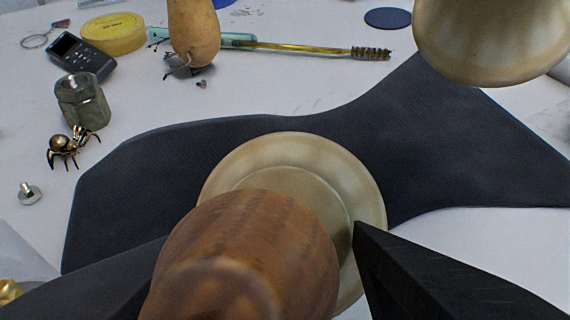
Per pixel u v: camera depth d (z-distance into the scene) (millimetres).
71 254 316
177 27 434
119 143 415
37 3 653
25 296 82
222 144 397
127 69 510
